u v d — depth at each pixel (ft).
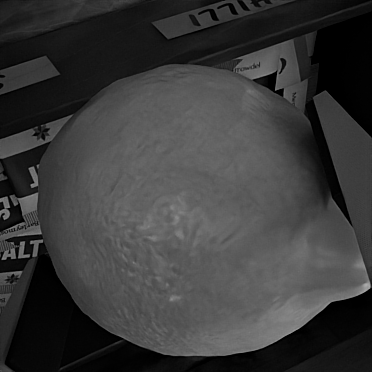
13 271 1.087
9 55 0.925
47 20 0.975
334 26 1.141
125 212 0.371
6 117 0.799
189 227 0.359
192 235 0.359
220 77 0.419
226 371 1.707
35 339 0.431
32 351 0.423
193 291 0.372
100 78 0.850
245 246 0.359
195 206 0.358
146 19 0.971
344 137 0.350
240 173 0.367
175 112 0.388
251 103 0.398
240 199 0.362
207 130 0.379
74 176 0.396
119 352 1.539
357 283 0.365
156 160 0.374
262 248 0.360
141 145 0.381
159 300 0.379
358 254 0.363
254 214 0.360
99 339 1.149
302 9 0.947
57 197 0.411
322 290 0.371
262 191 0.366
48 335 0.445
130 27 0.956
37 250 1.079
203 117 0.383
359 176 0.317
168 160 0.372
